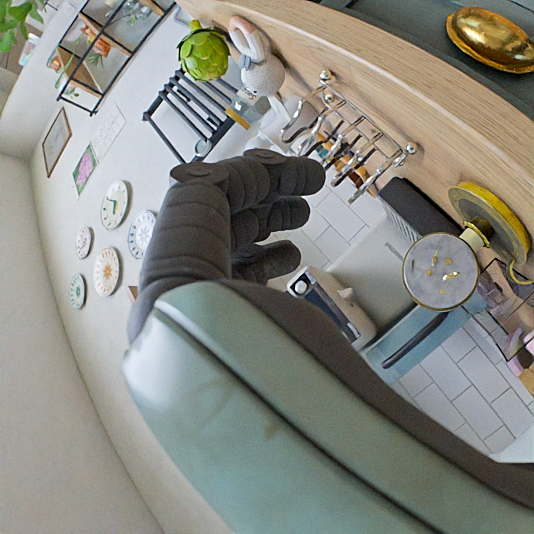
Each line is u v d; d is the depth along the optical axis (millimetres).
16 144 2130
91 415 1334
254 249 149
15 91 1800
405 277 265
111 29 1871
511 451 430
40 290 1620
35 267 1699
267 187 110
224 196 89
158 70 1400
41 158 2134
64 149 1872
